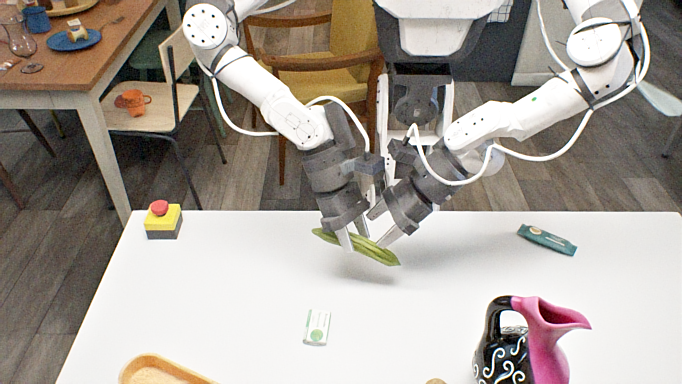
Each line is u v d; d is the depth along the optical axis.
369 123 2.523
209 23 0.901
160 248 1.175
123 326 1.011
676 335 1.019
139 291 1.078
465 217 1.277
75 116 2.934
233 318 1.030
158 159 2.630
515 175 2.584
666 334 1.021
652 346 0.999
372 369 0.949
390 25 0.997
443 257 1.171
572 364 0.965
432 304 1.067
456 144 0.908
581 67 0.817
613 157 2.723
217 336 0.997
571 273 1.141
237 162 2.624
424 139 1.244
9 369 1.708
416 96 1.153
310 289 1.091
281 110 0.926
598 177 2.585
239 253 1.168
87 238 2.185
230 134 2.821
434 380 0.889
